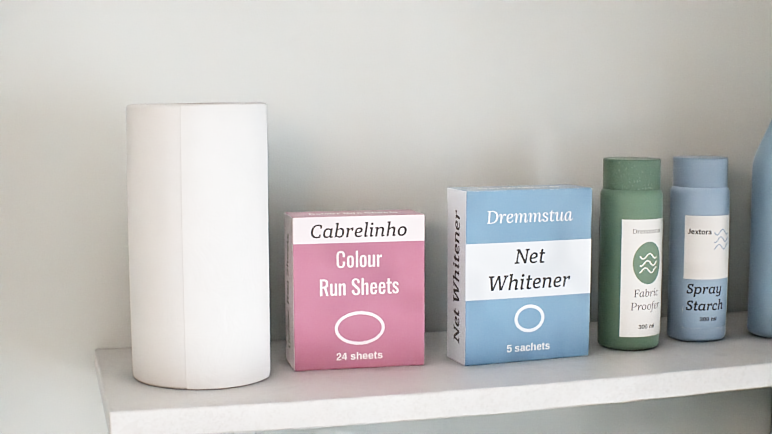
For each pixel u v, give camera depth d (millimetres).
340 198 1194
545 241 1085
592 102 1256
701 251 1151
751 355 1100
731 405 1340
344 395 972
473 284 1068
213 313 980
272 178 1174
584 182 1262
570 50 1243
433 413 983
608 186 1127
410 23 1195
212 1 1141
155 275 981
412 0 1193
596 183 1266
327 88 1180
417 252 1067
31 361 1128
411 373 1048
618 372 1044
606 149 1265
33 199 1114
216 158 969
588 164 1261
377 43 1188
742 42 1298
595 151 1262
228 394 972
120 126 1130
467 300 1068
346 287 1056
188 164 964
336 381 1019
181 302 977
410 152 1208
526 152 1241
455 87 1214
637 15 1260
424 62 1203
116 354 1115
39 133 1110
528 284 1084
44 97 1107
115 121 1128
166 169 967
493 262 1071
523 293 1083
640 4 1260
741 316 1294
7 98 1098
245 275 993
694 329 1160
